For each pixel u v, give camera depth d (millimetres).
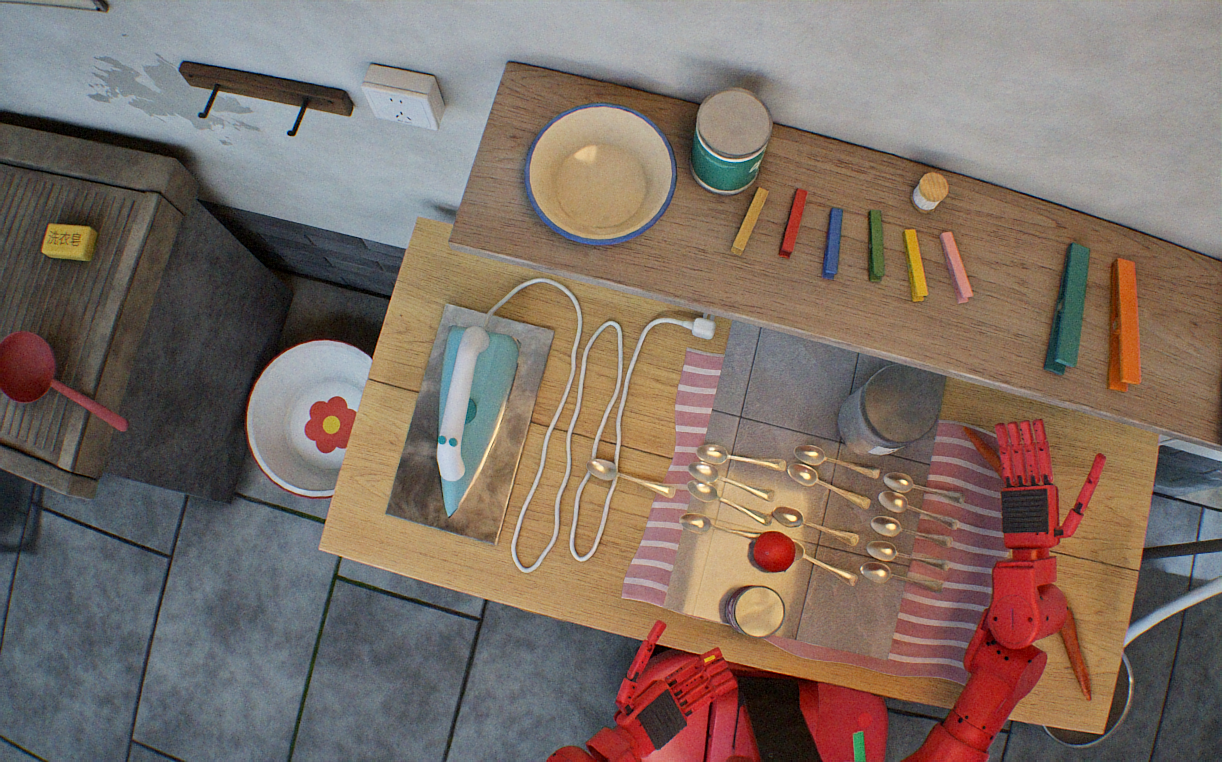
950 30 818
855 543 1509
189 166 1766
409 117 1223
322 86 1278
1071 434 1552
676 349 1576
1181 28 695
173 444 1916
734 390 1560
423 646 2231
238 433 2246
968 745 1254
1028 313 1033
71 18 1207
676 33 952
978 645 1301
